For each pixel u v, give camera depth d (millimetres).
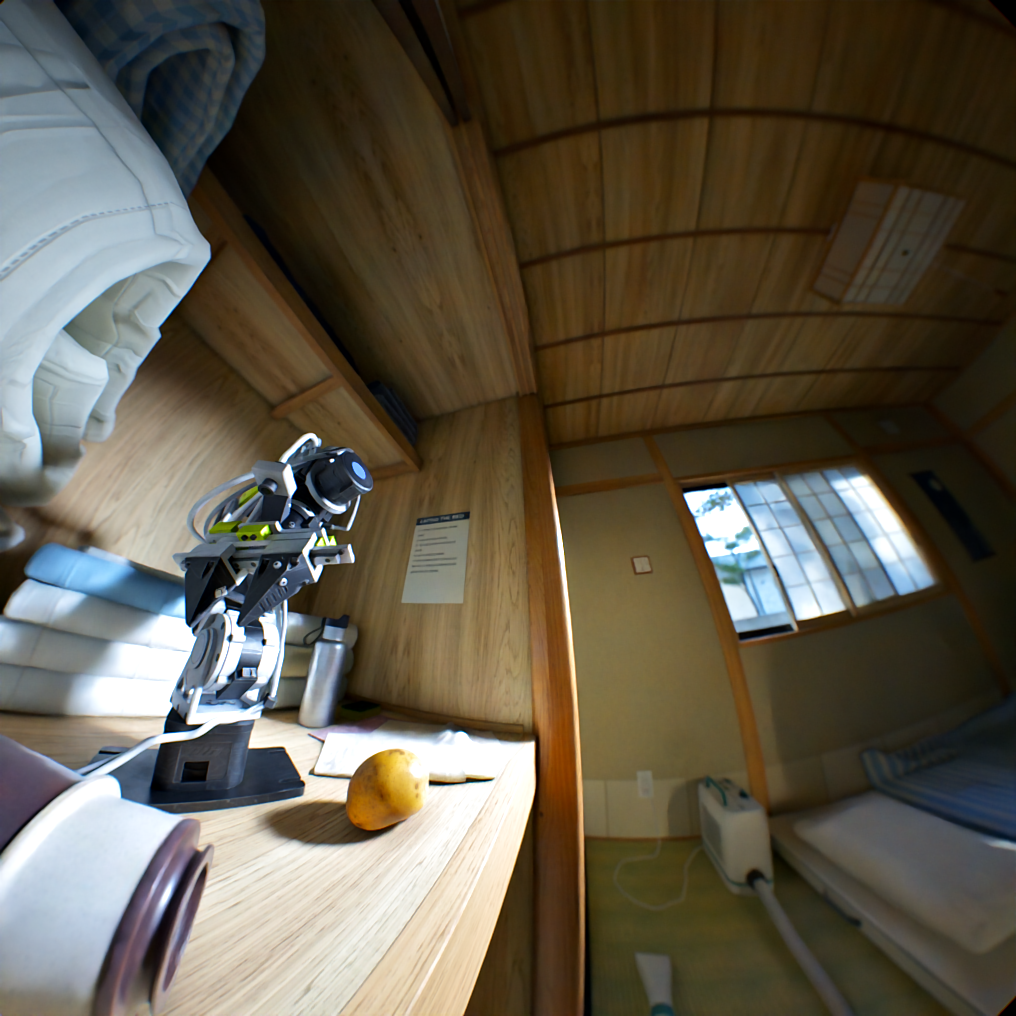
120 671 172
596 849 661
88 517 253
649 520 1443
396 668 574
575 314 1112
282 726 313
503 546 672
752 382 1285
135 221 53
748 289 844
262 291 404
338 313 710
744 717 780
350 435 838
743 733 749
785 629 954
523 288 1019
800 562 1051
